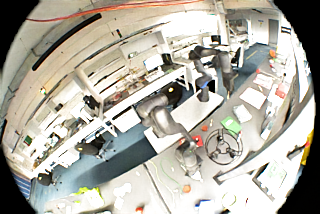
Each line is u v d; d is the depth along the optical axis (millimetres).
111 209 611
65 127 2005
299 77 76
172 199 594
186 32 2480
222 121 923
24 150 1588
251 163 190
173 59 2934
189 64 2378
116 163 1938
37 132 1700
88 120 1969
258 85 999
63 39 788
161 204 584
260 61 2563
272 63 1151
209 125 972
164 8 1837
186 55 2595
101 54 2044
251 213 241
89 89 2345
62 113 2160
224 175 432
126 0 1286
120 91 2464
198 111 1200
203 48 720
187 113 1247
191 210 477
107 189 796
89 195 645
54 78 1675
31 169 1523
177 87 1719
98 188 820
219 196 475
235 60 2280
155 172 825
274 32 2276
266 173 368
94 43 1811
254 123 732
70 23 997
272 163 381
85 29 1428
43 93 1634
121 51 2034
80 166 2150
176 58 2919
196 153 823
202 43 2995
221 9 2051
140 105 598
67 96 2063
